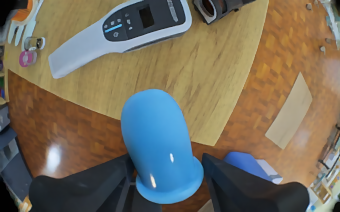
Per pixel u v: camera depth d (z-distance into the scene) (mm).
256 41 207
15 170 721
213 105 240
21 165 940
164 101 64
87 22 169
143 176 67
